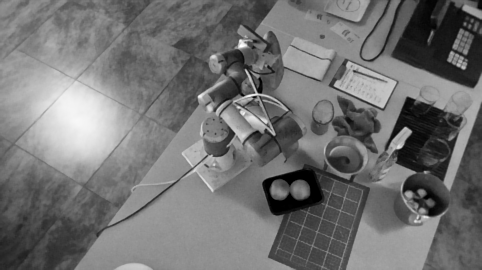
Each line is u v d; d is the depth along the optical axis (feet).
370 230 4.424
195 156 4.843
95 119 9.063
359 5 6.097
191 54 9.953
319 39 5.793
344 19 5.978
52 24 10.516
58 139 8.823
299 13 6.051
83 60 9.907
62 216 7.965
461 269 7.362
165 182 4.717
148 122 9.004
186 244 4.378
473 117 5.115
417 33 5.313
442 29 5.437
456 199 8.019
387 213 4.515
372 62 5.573
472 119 5.101
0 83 9.597
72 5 10.850
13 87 9.533
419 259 4.264
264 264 4.262
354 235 4.391
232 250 4.339
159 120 9.026
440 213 4.157
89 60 9.905
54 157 8.608
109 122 9.019
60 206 8.067
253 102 4.437
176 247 4.364
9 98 9.379
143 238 4.417
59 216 7.977
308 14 6.035
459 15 5.663
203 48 10.042
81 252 7.613
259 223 4.480
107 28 10.420
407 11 6.041
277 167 4.812
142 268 4.209
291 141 3.763
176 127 8.930
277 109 5.216
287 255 4.296
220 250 4.341
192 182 4.733
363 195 4.615
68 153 8.650
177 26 10.420
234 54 4.133
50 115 9.132
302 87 5.382
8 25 10.521
